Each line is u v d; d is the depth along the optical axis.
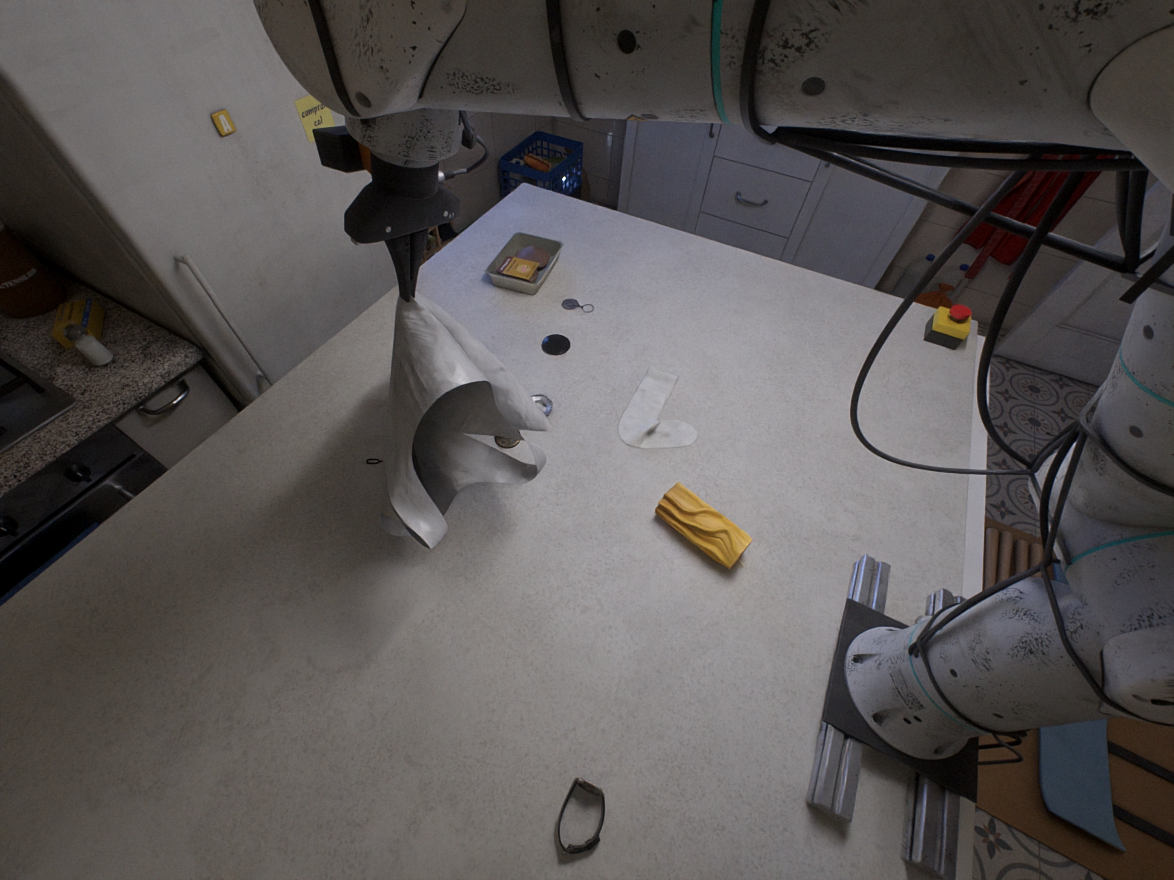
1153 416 0.285
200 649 0.707
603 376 1.047
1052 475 0.377
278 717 0.660
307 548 0.801
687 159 2.287
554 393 1.015
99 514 1.004
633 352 1.093
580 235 1.361
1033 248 0.242
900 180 0.241
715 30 0.172
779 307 1.200
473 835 0.593
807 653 0.727
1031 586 0.465
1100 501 0.371
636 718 0.671
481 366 0.666
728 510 0.865
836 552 0.823
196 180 0.856
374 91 0.241
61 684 0.676
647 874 0.576
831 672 0.674
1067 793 1.328
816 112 0.187
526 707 0.675
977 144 0.212
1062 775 1.353
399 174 0.437
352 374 1.030
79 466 0.924
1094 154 0.202
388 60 0.227
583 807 0.612
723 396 1.023
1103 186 1.967
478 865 0.577
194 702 0.667
